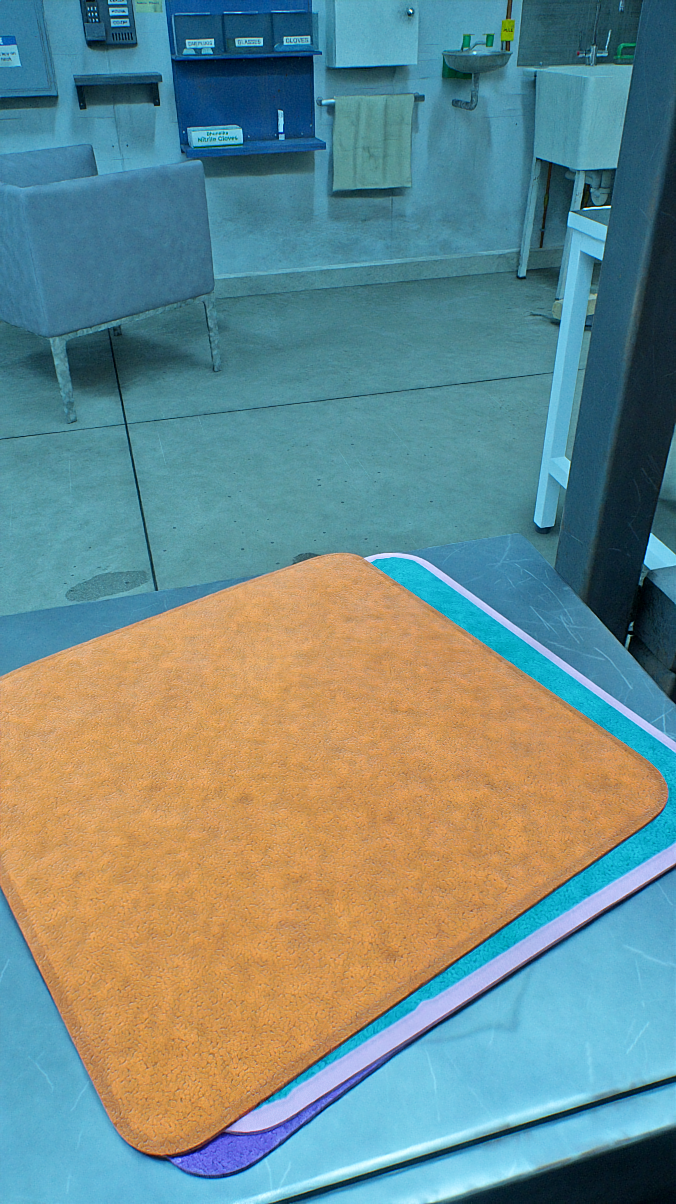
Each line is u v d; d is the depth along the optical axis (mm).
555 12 3798
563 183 4233
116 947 278
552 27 3828
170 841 313
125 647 408
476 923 283
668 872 307
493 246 4316
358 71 3725
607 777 335
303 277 4134
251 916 287
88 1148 236
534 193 4040
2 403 3049
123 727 362
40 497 2463
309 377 3207
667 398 456
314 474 2552
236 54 3433
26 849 313
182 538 2262
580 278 1874
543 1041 258
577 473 503
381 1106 244
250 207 3915
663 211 397
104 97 3534
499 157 4083
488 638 413
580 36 3803
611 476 475
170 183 2801
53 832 318
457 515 2336
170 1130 234
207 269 3042
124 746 353
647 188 398
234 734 358
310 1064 247
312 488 2480
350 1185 228
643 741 354
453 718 364
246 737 356
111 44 3411
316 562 470
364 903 290
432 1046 257
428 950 275
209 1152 233
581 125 3522
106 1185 229
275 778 337
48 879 302
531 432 2770
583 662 404
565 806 324
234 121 3696
